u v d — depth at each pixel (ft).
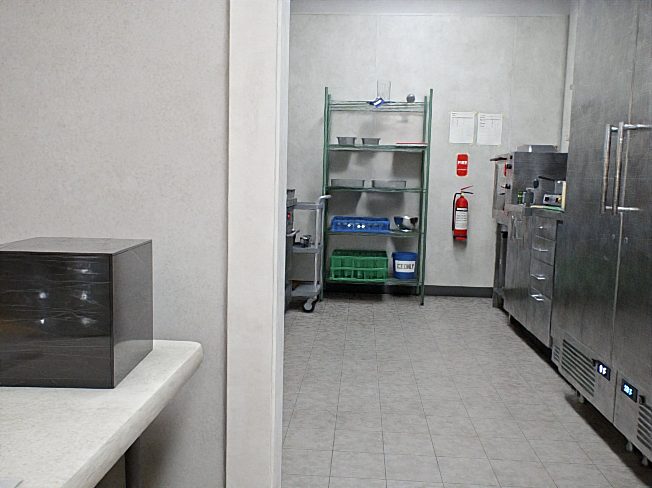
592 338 8.030
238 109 3.672
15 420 2.423
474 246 17.795
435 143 17.550
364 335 13.172
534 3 16.971
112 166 3.818
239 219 3.743
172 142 3.778
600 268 7.837
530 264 12.369
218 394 3.935
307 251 15.086
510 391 9.840
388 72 17.420
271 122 3.668
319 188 17.900
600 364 7.915
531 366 11.229
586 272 8.317
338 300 16.945
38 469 2.028
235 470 3.921
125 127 3.786
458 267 17.890
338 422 8.397
